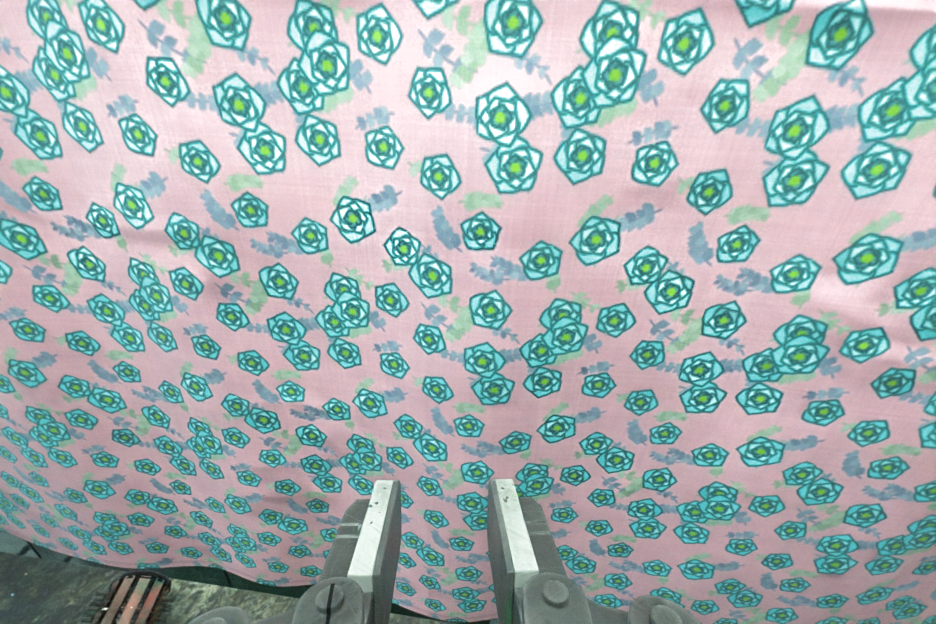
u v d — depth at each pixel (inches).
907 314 8.30
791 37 6.61
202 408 12.37
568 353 9.80
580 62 6.83
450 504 12.60
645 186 7.84
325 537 15.49
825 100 7.00
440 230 8.62
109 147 8.85
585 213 8.11
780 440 10.22
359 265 9.63
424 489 12.63
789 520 11.40
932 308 8.18
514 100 7.15
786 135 7.30
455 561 14.01
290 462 13.36
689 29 6.60
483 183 7.91
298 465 13.45
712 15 6.50
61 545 17.51
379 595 3.21
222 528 15.70
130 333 11.59
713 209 7.99
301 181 8.85
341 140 8.33
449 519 12.96
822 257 8.16
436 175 8.12
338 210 9.07
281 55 7.71
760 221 8.05
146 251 9.98
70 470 14.37
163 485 14.98
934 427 9.38
